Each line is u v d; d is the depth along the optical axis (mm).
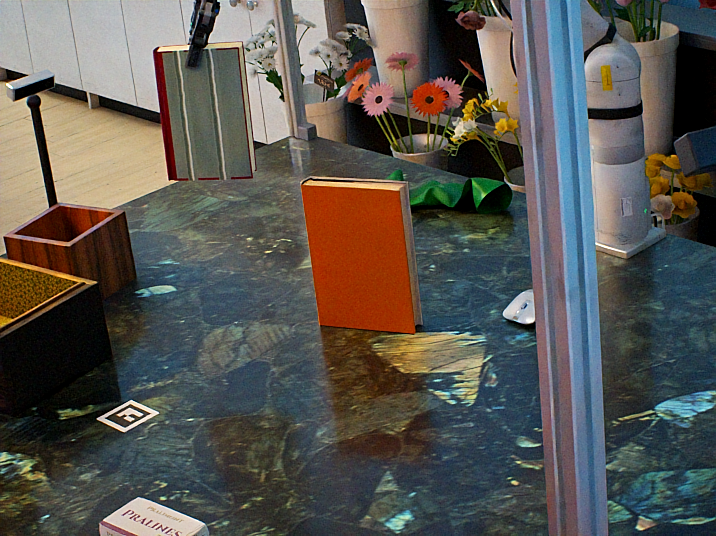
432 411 2200
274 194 3015
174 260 2782
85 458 2184
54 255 2594
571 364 982
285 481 2075
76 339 2393
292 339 2451
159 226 2935
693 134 1113
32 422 2296
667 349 2282
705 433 2058
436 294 2539
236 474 2104
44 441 2240
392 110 4457
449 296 2526
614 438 2077
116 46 5866
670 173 3747
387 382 2291
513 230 2735
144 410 2293
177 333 2515
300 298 2582
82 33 6026
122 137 5851
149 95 5809
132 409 2300
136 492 2088
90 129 5985
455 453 2091
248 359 2406
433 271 2619
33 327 2317
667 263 2545
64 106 6298
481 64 4446
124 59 5855
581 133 934
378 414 2209
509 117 3903
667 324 2353
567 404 997
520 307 2420
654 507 1917
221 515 2016
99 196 5315
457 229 2766
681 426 2083
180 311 2588
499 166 4221
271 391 2305
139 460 2164
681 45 3866
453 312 2473
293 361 2384
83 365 2414
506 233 2726
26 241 2616
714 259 2538
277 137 5285
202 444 2187
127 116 6075
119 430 2247
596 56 2479
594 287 978
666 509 1910
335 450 2134
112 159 5641
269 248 2783
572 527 1037
